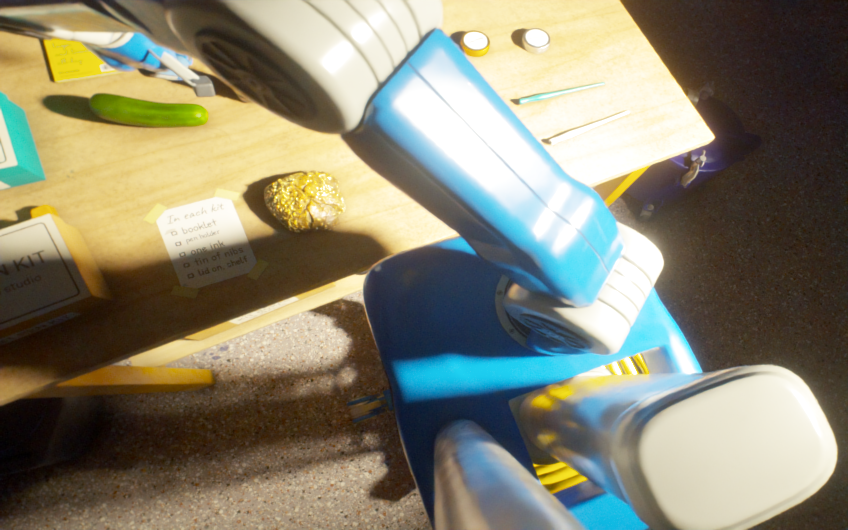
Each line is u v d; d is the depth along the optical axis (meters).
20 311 0.665
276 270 0.795
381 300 0.554
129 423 1.429
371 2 0.237
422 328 0.551
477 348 0.556
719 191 1.992
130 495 1.382
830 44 2.322
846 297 1.957
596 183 0.955
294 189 0.797
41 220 0.700
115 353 0.724
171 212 0.792
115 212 0.778
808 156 2.118
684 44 2.171
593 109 0.983
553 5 1.037
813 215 2.038
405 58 0.268
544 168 0.347
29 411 1.278
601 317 0.423
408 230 0.851
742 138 1.570
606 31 1.042
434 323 0.555
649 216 1.860
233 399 1.491
